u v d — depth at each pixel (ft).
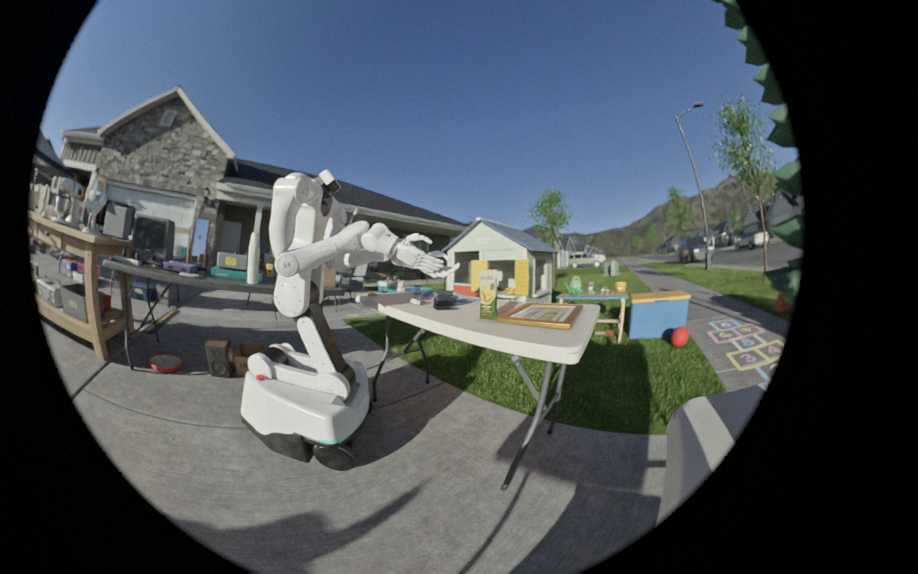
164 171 13.573
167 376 1.760
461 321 2.440
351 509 0.913
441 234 46.790
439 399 3.823
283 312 2.463
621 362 3.500
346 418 1.914
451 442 2.394
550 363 1.747
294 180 2.206
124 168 9.138
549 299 8.786
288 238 2.226
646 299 4.577
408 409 3.432
